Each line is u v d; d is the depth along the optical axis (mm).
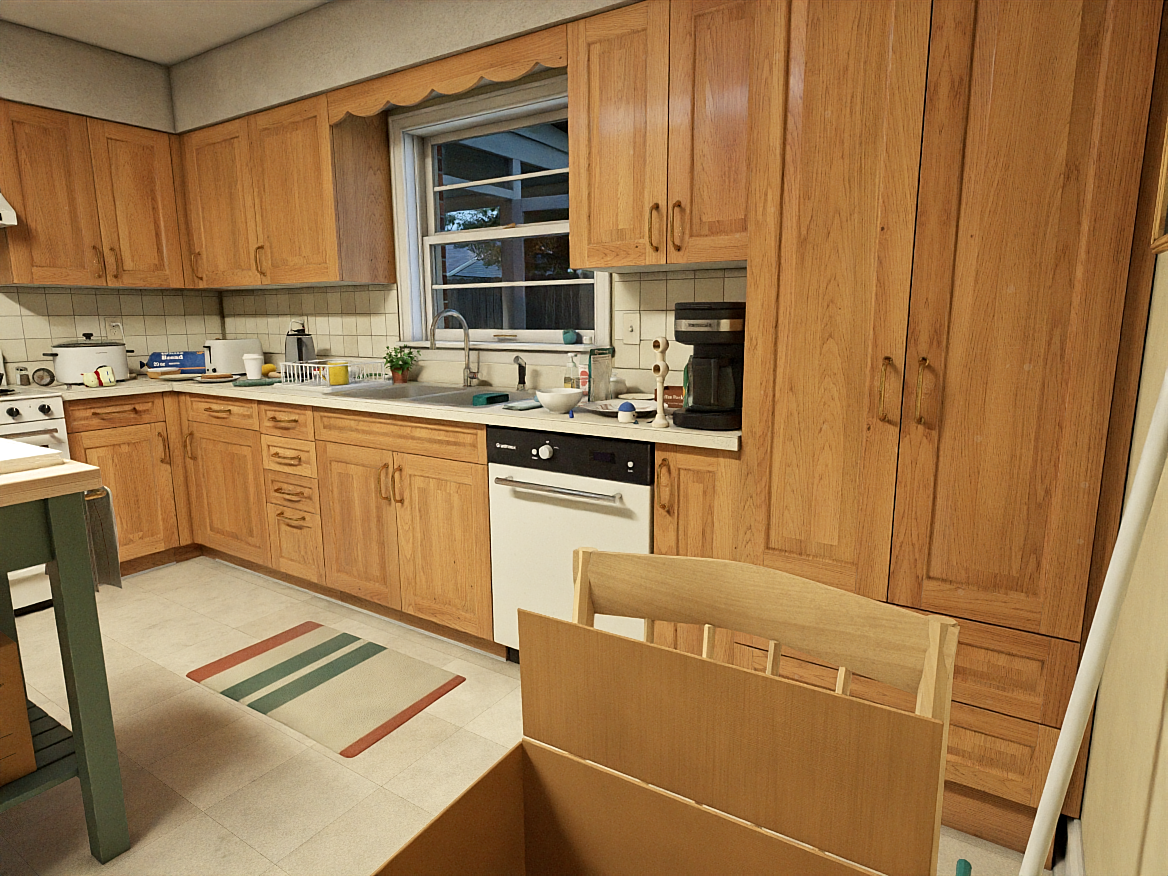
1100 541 1362
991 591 1464
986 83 1337
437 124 2917
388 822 1659
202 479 3278
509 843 751
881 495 1557
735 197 1939
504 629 2298
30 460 1412
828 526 1635
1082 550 1362
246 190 3199
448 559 2413
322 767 1863
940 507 1499
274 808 1709
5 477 1346
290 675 2330
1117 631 1253
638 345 2533
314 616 2799
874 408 1537
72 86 3031
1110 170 1251
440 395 2642
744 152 1907
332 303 3460
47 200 3015
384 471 2530
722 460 1780
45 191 3006
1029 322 1355
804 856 598
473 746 1948
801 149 1541
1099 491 1333
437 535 2425
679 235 2048
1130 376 1298
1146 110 1212
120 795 1553
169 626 2719
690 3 1926
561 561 2118
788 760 594
